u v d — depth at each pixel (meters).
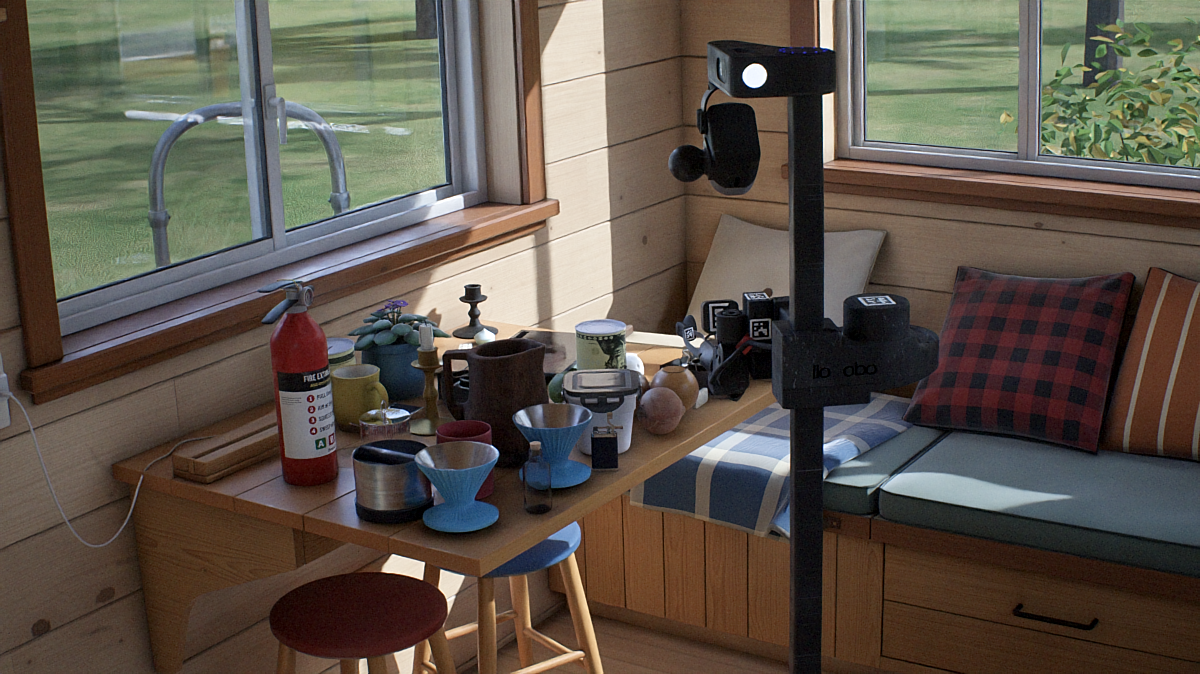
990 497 3.135
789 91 2.002
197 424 2.803
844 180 3.751
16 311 2.457
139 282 2.785
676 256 4.042
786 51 2.016
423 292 3.265
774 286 3.803
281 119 2.974
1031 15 3.561
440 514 2.342
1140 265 3.456
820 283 2.086
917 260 3.744
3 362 2.447
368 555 3.221
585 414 2.507
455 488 2.313
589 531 3.649
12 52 2.366
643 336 3.080
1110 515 3.018
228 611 2.916
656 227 3.950
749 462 3.351
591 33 3.630
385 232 3.280
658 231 3.959
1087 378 3.353
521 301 3.538
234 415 2.867
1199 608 2.913
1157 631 2.969
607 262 3.794
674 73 3.934
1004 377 3.418
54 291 2.491
